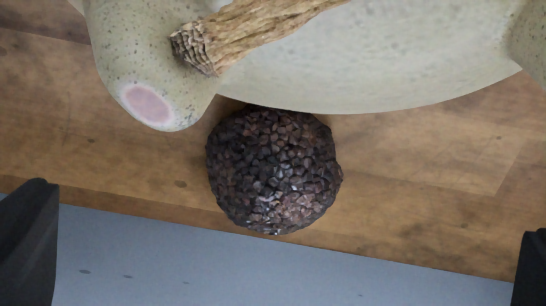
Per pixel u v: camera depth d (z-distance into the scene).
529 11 0.269
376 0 0.270
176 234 0.647
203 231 0.653
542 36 0.264
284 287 0.637
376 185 0.487
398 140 0.467
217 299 0.620
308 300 0.634
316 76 0.293
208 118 0.462
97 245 0.628
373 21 0.275
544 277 0.097
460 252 0.516
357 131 0.464
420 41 0.281
